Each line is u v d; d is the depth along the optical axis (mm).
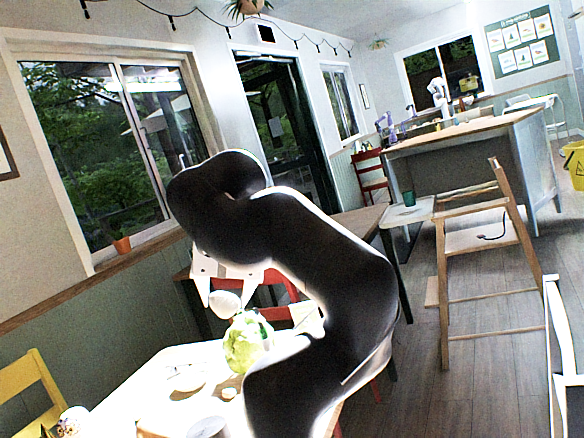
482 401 1949
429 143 3908
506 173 3855
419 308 3001
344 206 5662
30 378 1502
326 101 5858
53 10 2259
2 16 1999
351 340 449
